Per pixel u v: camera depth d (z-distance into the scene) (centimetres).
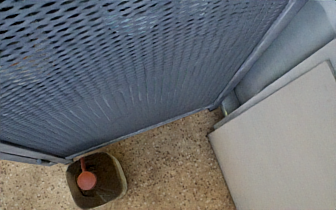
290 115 71.4
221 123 113.2
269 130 81.0
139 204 116.5
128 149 119.6
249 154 94.7
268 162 86.2
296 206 80.3
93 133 88.2
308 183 72.9
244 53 67.0
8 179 116.9
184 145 120.3
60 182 117.2
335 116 59.3
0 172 117.3
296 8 50.8
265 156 86.7
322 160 66.2
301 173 74.2
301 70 65.3
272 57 82.7
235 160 104.9
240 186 107.5
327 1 47.6
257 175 94.1
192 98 91.2
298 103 67.7
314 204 73.2
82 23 34.0
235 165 106.1
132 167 118.6
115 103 67.0
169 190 117.6
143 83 61.1
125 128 98.0
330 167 64.7
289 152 76.0
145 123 102.0
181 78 67.6
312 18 62.0
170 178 118.2
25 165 117.9
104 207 116.1
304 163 72.0
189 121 121.8
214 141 116.3
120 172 102.5
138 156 119.3
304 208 77.3
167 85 68.5
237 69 78.5
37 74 41.6
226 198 117.5
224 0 41.0
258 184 95.3
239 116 93.2
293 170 76.7
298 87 66.1
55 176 117.5
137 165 118.7
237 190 110.8
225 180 118.1
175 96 81.1
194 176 118.5
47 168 117.9
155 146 120.0
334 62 56.6
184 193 117.5
